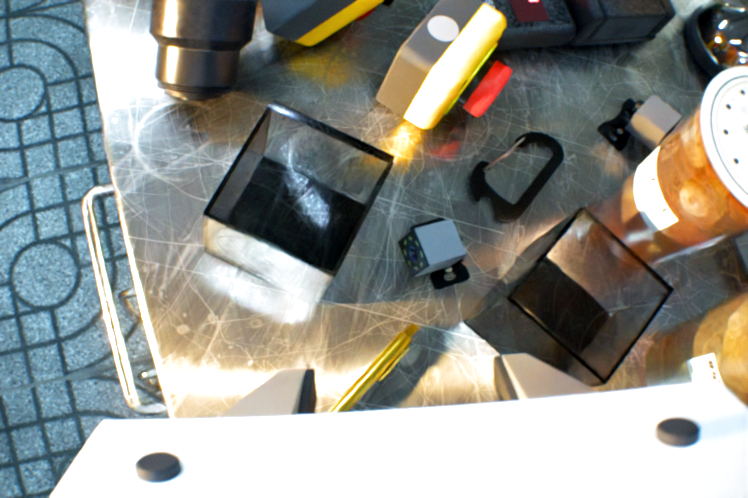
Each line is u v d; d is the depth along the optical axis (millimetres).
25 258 1346
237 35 451
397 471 94
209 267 470
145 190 476
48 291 1338
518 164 527
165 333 454
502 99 540
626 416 103
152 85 498
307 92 515
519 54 555
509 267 504
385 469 95
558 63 559
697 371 426
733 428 95
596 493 85
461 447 99
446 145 522
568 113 547
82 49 1484
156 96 496
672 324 514
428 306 487
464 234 505
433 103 481
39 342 1309
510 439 100
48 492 1236
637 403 106
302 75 518
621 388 493
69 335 1322
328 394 460
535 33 532
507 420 105
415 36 456
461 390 475
